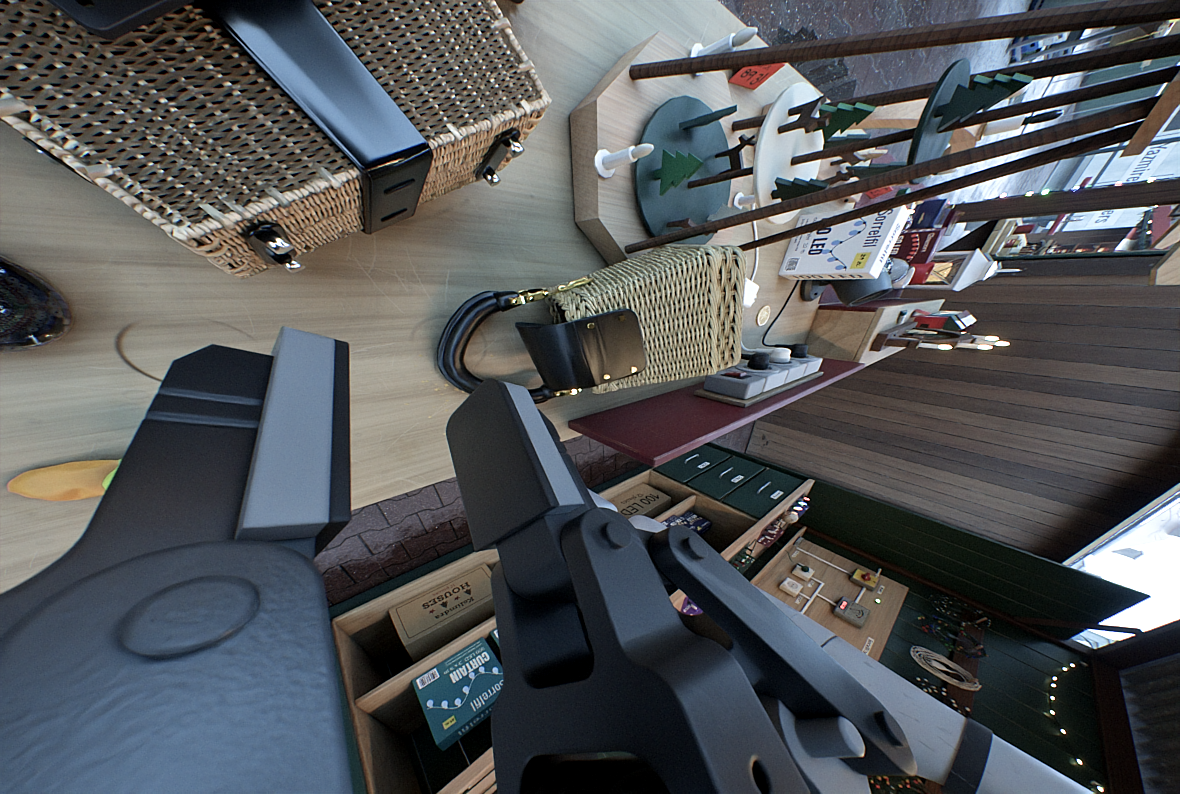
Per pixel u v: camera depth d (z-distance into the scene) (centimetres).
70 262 18.7
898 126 43.3
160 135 12.9
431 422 36.4
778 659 5.2
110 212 18.8
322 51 14.1
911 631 161.0
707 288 31.4
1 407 19.4
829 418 283.8
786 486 201.1
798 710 5.3
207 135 13.4
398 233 27.2
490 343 36.5
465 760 116.9
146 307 21.0
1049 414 195.4
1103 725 125.3
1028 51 323.3
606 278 31.7
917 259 93.1
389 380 31.8
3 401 19.4
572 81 30.0
